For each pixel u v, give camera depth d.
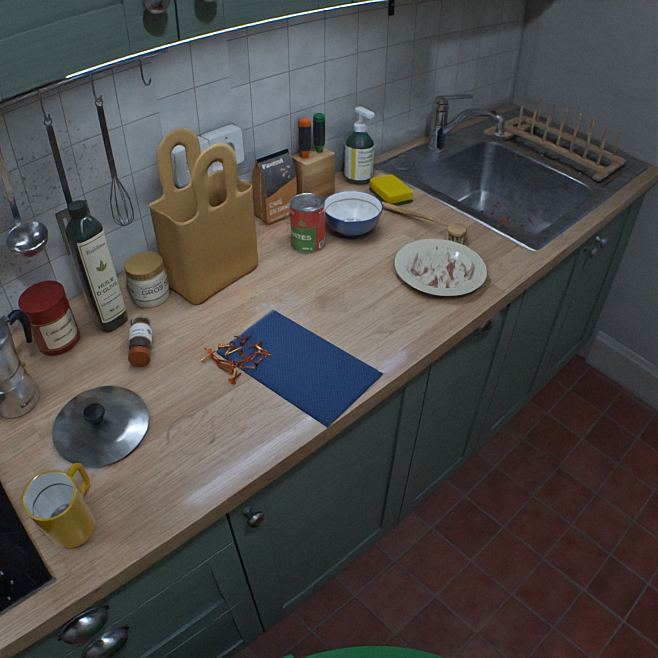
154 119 1.068
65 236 1.006
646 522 1.717
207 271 1.111
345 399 0.966
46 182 0.979
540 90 1.831
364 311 1.126
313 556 1.335
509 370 1.582
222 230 1.083
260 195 1.306
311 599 1.579
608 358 2.151
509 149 1.658
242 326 1.095
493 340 1.374
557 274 1.470
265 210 1.317
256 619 1.302
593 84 1.666
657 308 1.888
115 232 1.151
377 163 1.557
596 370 2.219
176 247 1.054
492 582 1.604
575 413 2.063
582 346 2.160
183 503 0.823
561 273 1.491
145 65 0.986
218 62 1.091
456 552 1.682
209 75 1.095
